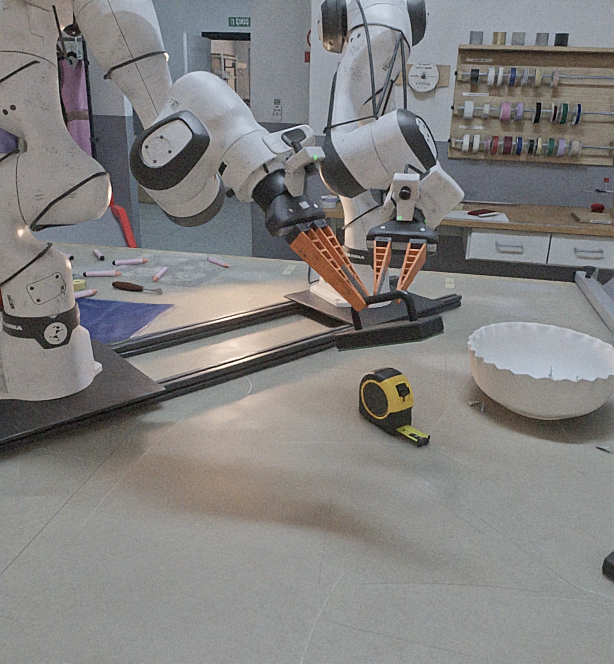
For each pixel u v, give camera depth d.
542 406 1.045
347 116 1.067
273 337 1.434
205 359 1.306
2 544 0.767
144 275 1.861
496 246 2.883
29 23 0.954
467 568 0.755
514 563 0.765
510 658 0.636
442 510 0.858
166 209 0.888
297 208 0.804
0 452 0.952
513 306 1.702
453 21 3.116
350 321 1.443
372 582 0.728
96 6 0.841
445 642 0.652
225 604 0.690
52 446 0.977
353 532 0.809
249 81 13.507
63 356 1.046
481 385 1.123
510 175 3.309
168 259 2.038
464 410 1.132
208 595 0.701
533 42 3.084
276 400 1.145
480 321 1.581
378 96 1.351
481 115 3.220
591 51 2.934
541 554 0.782
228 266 1.957
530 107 3.167
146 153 0.801
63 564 0.739
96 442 0.992
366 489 0.898
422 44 3.175
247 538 0.792
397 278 1.819
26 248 0.983
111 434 1.016
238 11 8.617
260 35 4.354
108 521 0.814
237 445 0.997
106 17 0.840
